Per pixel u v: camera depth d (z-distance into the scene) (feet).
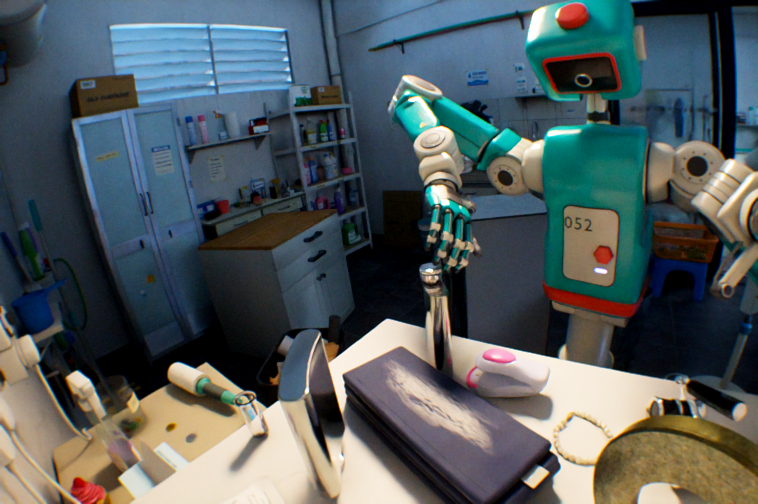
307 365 0.832
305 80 11.331
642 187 1.305
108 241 6.059
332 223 7.887
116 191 6.092
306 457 0.772
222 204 8.762
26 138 5.302
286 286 6.328
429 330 1.310
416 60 10.252
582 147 1.448
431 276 1.286
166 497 0.870
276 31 10.142
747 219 0.604
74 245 6.459
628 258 1.473
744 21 9.153
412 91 1.886
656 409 0.863
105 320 7.139
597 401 1.048
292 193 9.935
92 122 5.462
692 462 0.386
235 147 9.667
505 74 8.785
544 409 1.082
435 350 1.284
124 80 5.975
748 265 0.637
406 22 9.932
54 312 2.986
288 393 0.736
